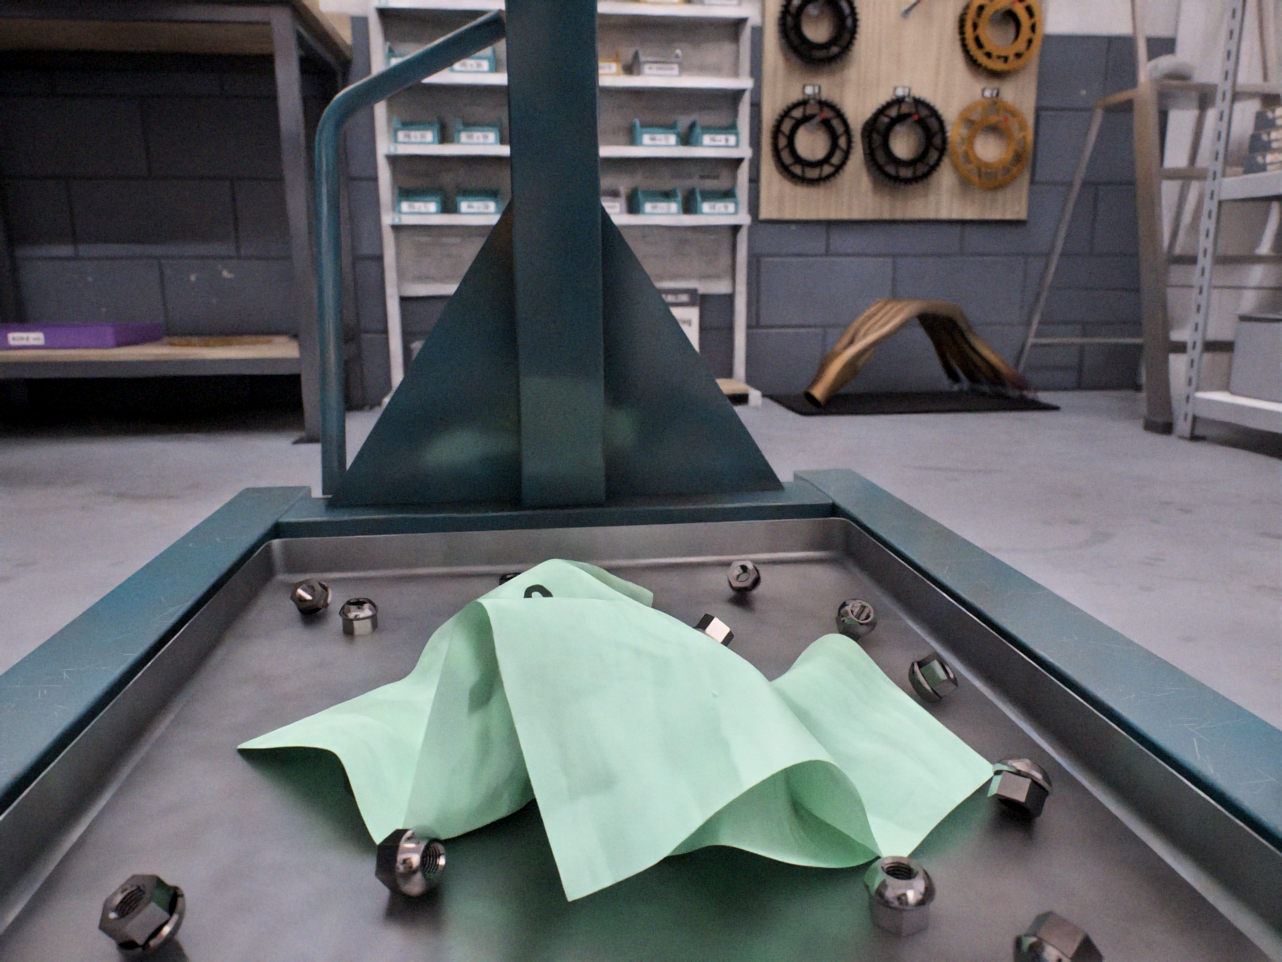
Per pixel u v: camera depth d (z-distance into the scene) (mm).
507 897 343
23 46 2229
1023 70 2603
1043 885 348
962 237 2708
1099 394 2762
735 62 2510
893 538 689
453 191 2491
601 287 753
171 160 2406
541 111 718
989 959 311
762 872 357
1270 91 2191
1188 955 313
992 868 358
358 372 2507
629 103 2498
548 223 737
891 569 649
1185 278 2656
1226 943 318
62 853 370
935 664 487
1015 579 596
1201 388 2606
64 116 2355
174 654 504
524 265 741
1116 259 2777
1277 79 2310
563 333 756
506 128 2469
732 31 2492
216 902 342
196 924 330
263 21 1870
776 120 2527
